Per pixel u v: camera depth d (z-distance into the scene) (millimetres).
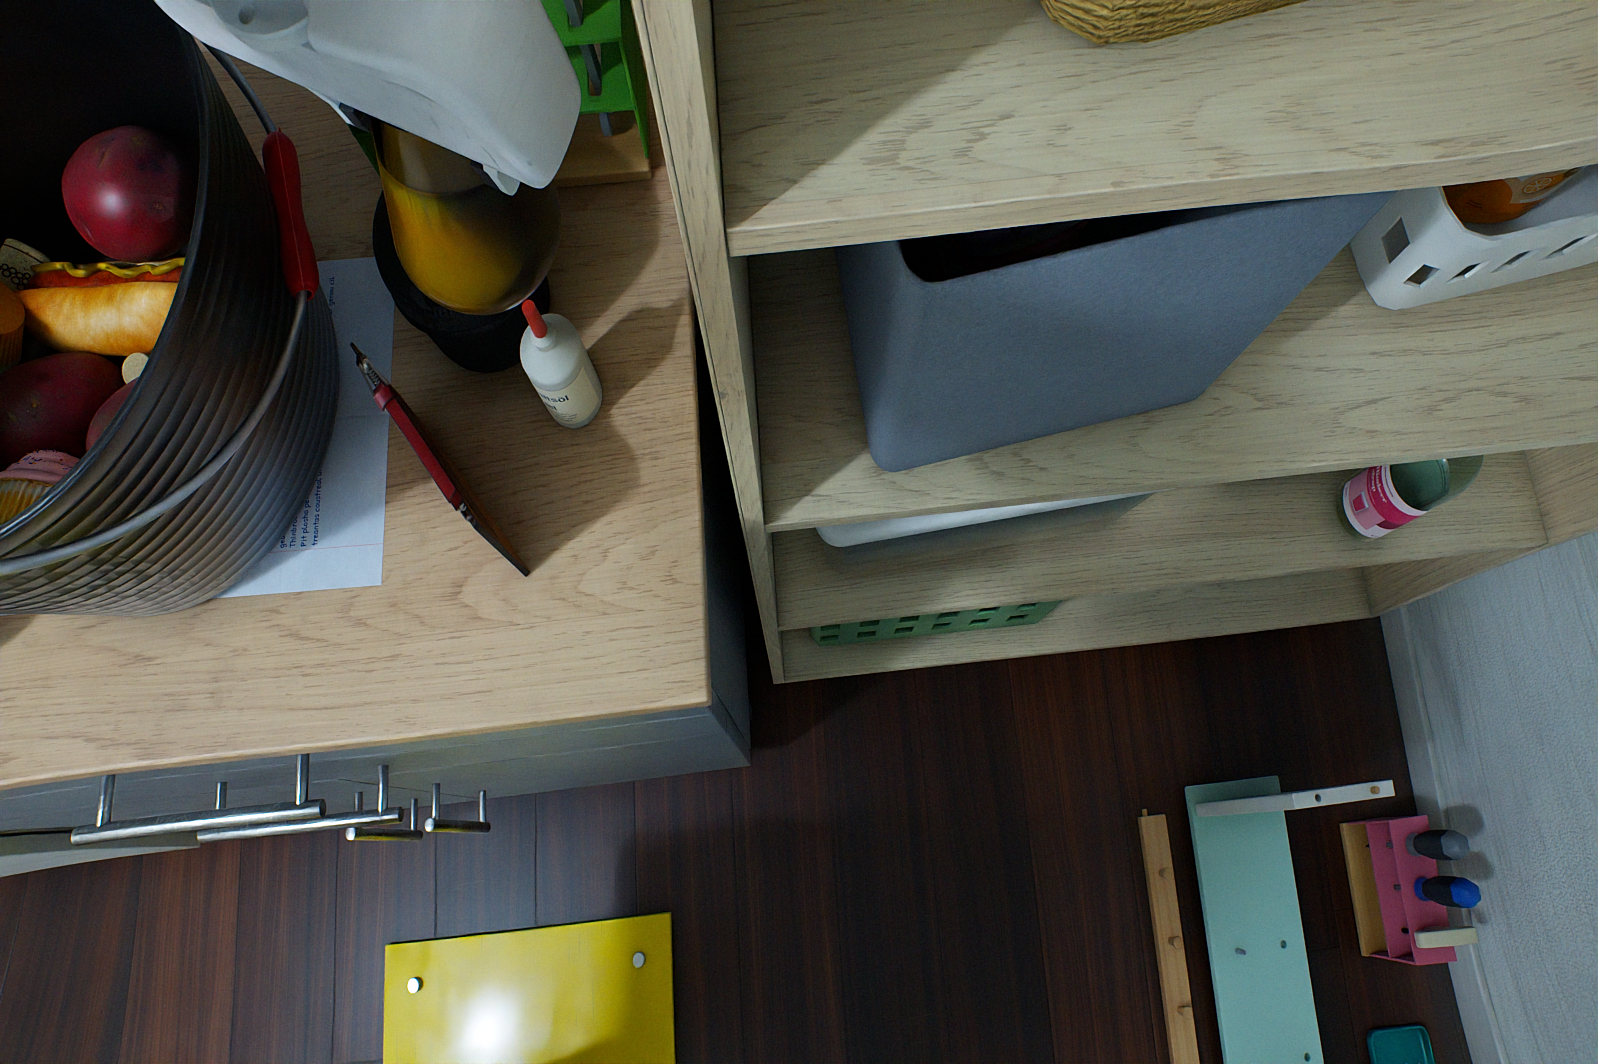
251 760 761
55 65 611
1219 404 750
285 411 596
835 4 399
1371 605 1453
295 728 640
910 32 396
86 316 633
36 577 487
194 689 646
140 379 453
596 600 660
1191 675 1513
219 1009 1400
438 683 647
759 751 1484
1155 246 489
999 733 1492
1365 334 764
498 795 1335
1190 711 1501
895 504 731
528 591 661
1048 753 1485
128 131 620
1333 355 760
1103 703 1503
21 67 611
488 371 679
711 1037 1395
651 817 1462
